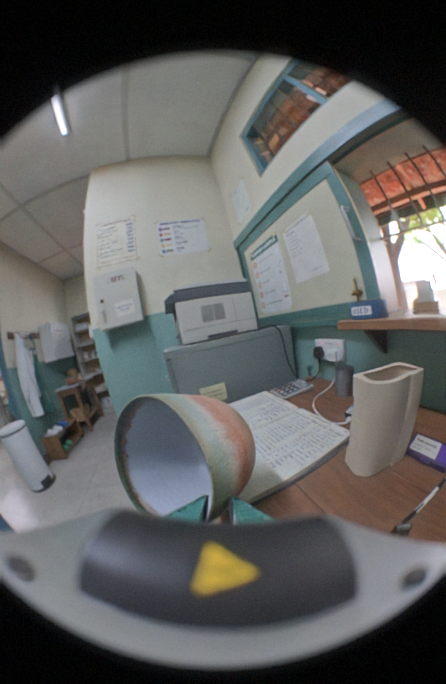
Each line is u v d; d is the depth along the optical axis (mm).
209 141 794
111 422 2458
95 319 972
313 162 323
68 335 2297
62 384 2184
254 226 822
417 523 70
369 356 486
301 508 208
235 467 144
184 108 381
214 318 743
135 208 927
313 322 669
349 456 252
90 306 950
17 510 500
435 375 254
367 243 341
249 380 779
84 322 2634
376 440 195
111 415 2761
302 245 595
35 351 1550
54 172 493
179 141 741
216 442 140
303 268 640
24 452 857
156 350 1116
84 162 589
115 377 1053
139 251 997
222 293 740
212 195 1072
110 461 1461
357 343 527
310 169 354
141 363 1096
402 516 100
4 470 922
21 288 1305
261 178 640
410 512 95
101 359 1013
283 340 776
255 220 792
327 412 463
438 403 242
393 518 108
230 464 139
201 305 721
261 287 990
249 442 188
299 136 298
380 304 299
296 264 669
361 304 330
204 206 1071
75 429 1979
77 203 1037
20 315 1326
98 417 2735
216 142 777
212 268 1157
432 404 263
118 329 1027
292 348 830
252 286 1084
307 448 330
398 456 194
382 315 303
